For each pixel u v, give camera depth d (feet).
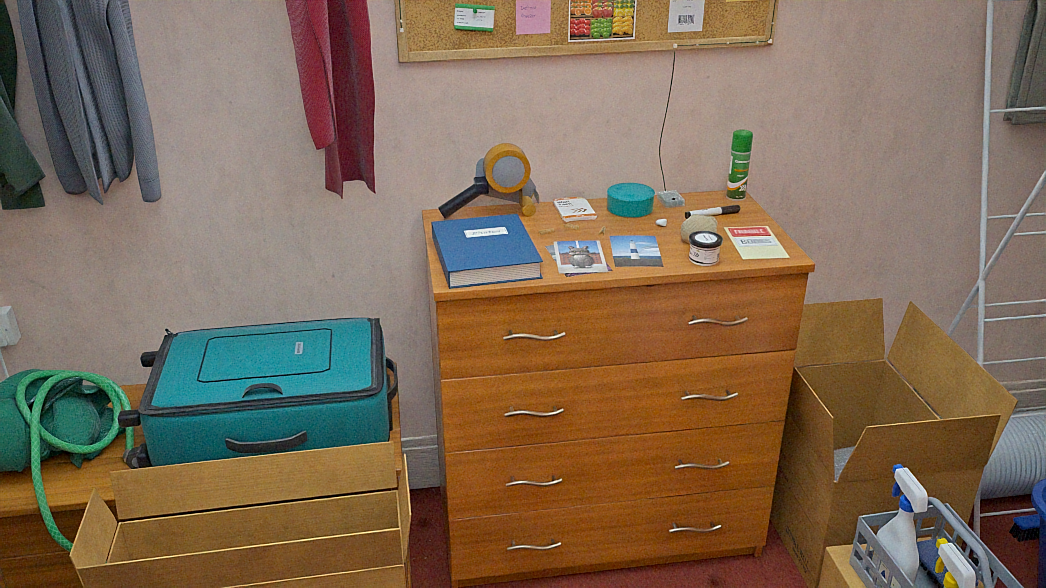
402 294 7.705
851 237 8.076
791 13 7.050
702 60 7.122
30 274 7.160
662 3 6.831
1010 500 8.448
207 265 7.333
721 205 7.323
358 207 7.284
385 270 7.578
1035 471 8.114
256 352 6.723
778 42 7.143
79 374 6.652
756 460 7.264
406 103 6.947
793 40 7.153
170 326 7.538
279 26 6.556
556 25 6.794
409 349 7.967
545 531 7.298
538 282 6.220
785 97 7.367
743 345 6.719
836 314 8.159
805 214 7.900
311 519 6.466
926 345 7.836
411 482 8.580
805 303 8.337
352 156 6.969
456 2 6.614
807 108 7.439
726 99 7.302
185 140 6.841
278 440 6.320
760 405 7.007
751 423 7.093
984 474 8.040
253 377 6.464
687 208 7.277
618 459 7.058
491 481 6.980
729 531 7.587
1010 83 7.596
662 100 7.229
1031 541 7.999
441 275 6.318
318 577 5.791
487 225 6.705
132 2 6.347
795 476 7.620
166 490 6.207
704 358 6.725
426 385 8.167
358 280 7.585
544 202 7.402
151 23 6.428
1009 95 7.489
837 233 8.036
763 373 6.867
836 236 8.049
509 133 7.175
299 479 6.336
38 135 6.676
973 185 8.005
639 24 6.880
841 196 7.868
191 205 7.082
